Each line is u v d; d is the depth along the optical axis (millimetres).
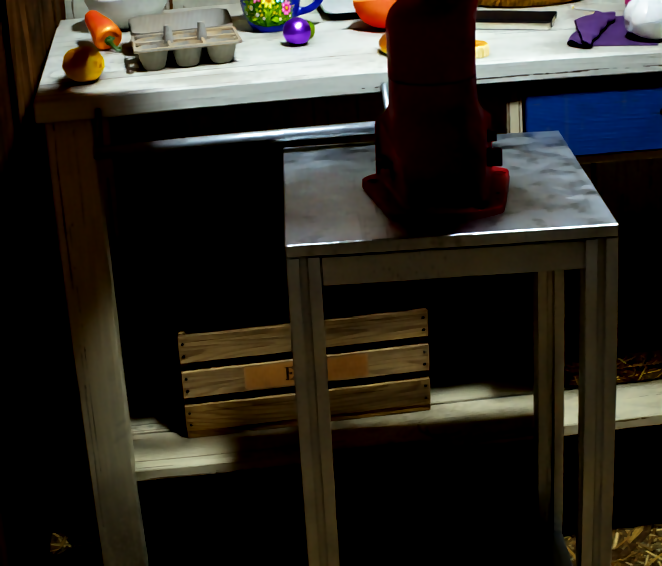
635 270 2939
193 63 2187
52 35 2558
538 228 1742
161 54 2170
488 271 1759
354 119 2767
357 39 2301
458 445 2385
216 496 2755
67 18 2640
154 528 2657
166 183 2769
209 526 2655
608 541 1896
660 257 2935
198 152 2755
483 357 2658
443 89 1827
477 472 2782
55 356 2768
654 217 2904
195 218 2799
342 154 2061
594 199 1828
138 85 2107
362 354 2419
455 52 1817
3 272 2313
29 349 2560
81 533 2652
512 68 2122
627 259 2929
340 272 1754
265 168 2781
